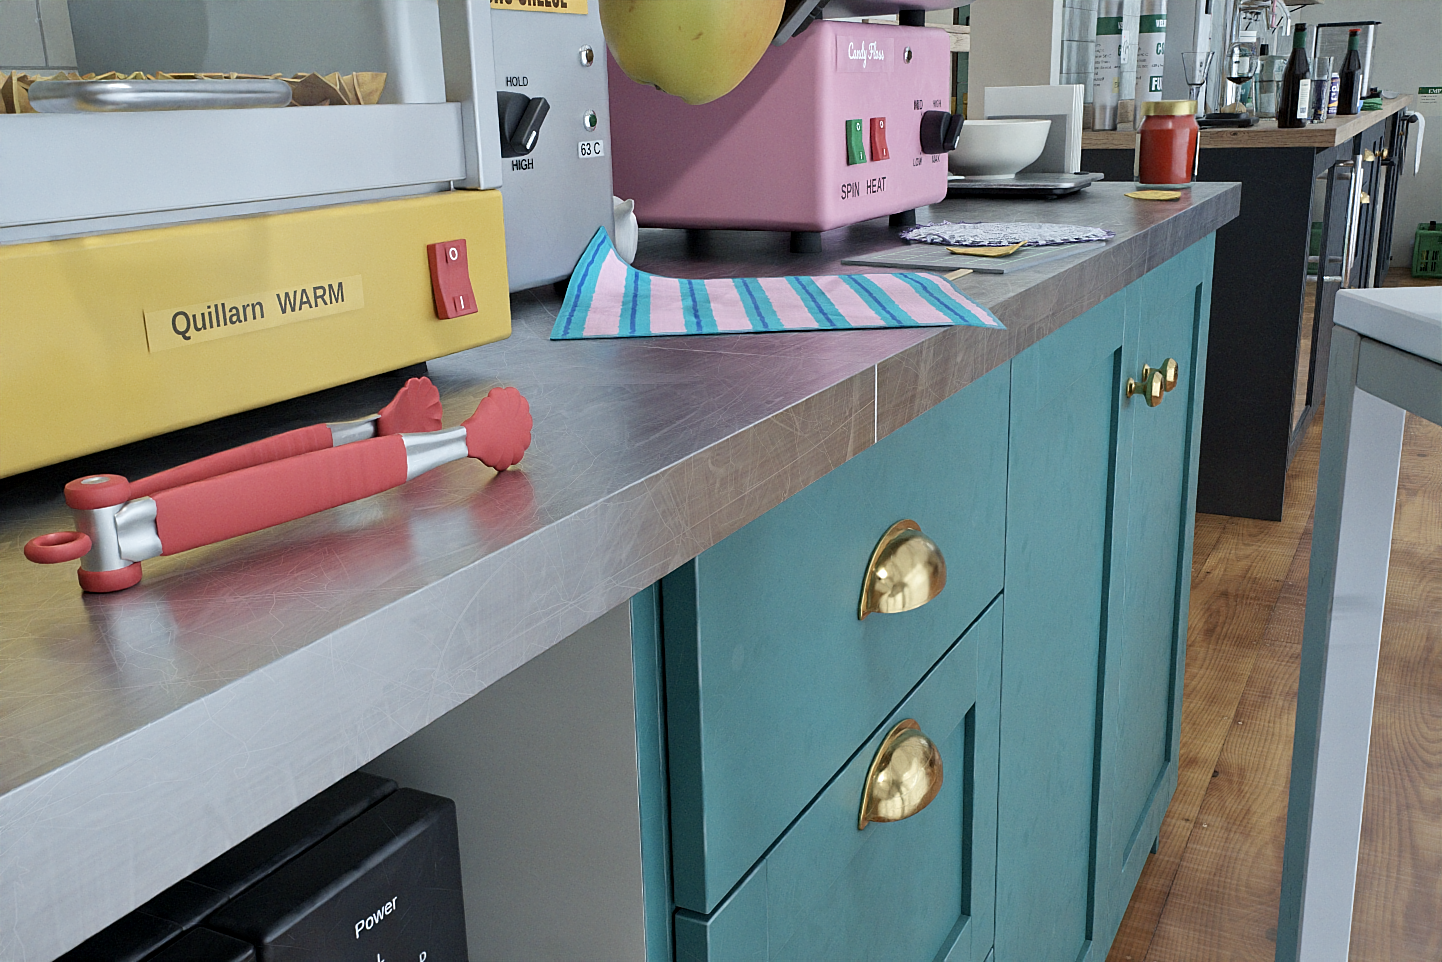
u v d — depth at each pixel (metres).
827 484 0.688
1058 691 1.235
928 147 1.217
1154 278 1.390
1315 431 4.180
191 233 0.502
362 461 0.435
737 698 0.620
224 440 0.543
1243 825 2.008
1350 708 0.660
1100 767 1.408
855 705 0.756
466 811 0.641
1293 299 3.212
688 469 0.504
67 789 0.283
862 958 0.834
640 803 0.592
